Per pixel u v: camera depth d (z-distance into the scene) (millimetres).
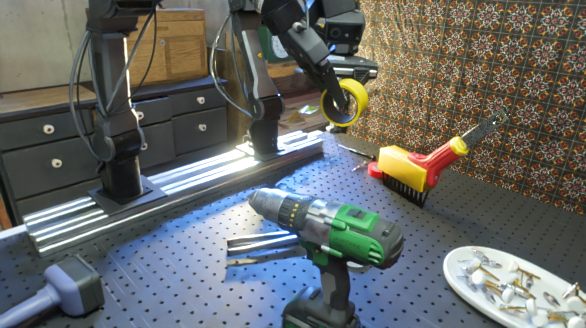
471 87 1014
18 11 1504
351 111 1325
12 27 1506
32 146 1374
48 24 1590
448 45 1028
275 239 776
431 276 691
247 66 1030
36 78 1621
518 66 921
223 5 2154
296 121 2127
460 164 1093
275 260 716
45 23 1581
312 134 1359
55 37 1623
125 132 769
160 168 1763
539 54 883
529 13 875
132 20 682
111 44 678
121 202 787
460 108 1050
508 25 913
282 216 484
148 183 875
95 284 565
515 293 627
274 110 1034
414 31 1086
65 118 1408
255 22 1025
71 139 1451
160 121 1730
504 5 907
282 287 651
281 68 1858
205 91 1806
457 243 787
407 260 730
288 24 507
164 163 1770
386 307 618
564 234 831
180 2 1970
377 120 1258
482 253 716
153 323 570
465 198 964
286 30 512
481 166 1051
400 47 1130
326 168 1096
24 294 610
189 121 1795
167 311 592
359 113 565
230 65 1975
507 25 914
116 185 789
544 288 656
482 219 876
